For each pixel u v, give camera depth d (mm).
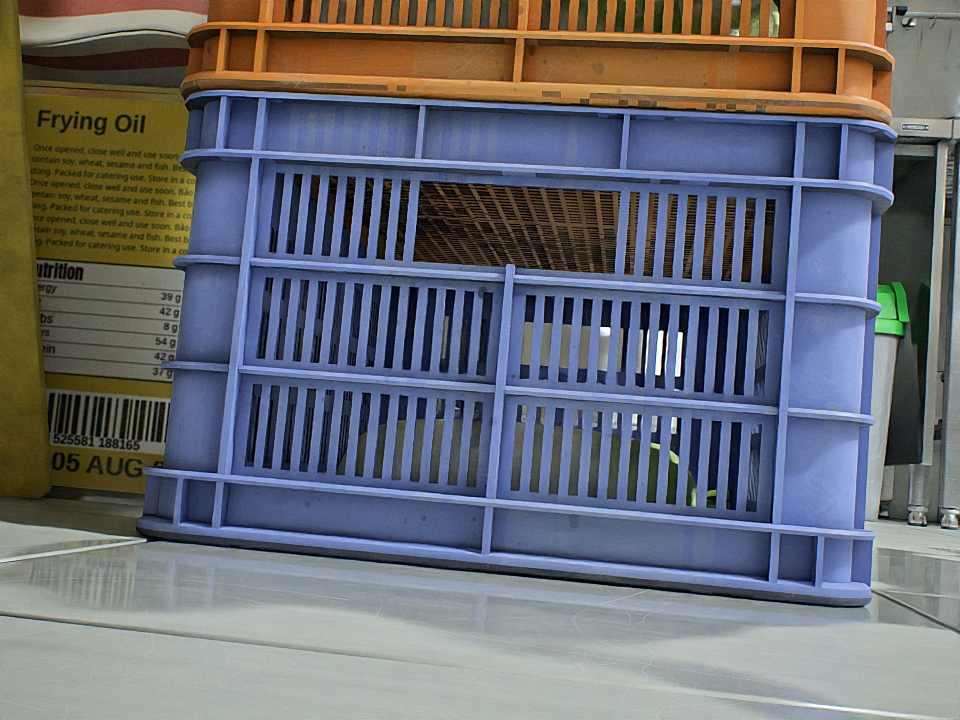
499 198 821
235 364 598
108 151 882
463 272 591
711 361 578
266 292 773
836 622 488
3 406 808
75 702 230
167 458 613
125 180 878
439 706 255
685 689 304
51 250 878
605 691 289
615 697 283
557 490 627
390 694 263
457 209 864
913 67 3047
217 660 286
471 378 592
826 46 572
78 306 871
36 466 815
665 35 585
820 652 393
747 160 587
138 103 884
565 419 584
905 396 2493
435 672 295
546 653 340
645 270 1053
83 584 403
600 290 589
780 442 560
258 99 619
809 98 570
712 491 646
